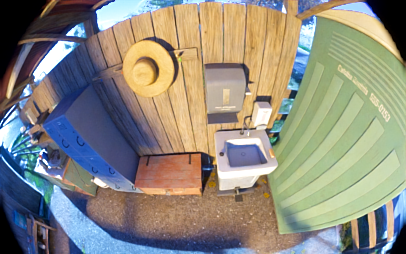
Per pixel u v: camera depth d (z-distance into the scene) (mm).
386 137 179
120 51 668
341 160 537
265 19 546
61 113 564
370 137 298
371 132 288
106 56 663
